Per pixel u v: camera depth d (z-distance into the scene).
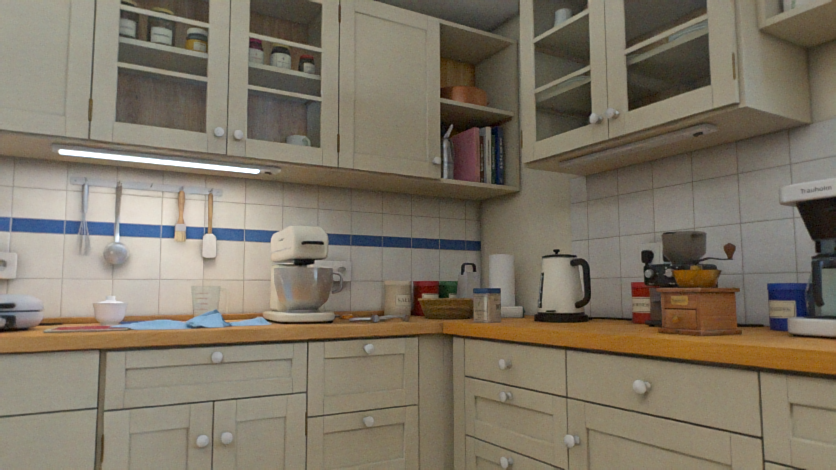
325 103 2.155
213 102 1.949
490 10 2.653
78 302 1.985
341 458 1.803
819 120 1.575
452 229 2.787
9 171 1.915
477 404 1.850
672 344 1.229
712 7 1.497
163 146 1.859
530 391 1.630
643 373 1.312
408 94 2.349
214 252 2.200
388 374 1.907
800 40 1.552
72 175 2.006
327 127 2.151
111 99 1.794
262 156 2.019
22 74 1.687
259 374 1.697
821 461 0.996
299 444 1.733
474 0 2.562
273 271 2.135
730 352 1.121
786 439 1.046
